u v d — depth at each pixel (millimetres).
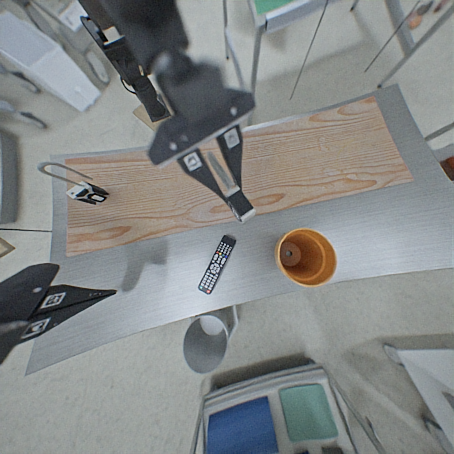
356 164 512
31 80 1712
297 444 958
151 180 512
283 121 557
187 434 1106
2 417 1168
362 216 477
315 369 1032
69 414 1150
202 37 1846
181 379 1155
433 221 471
